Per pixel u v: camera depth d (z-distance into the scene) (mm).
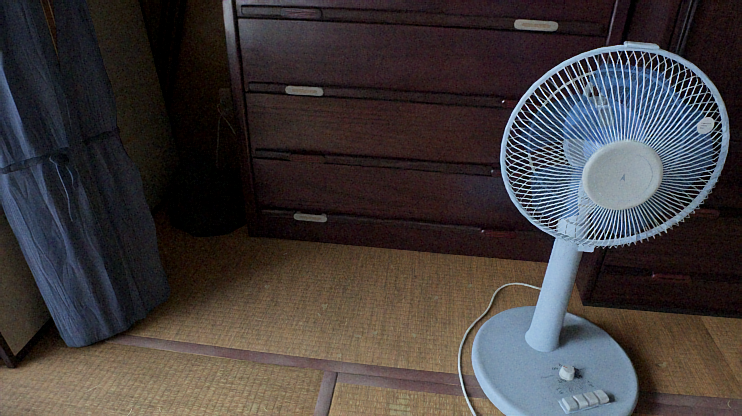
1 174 869
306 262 1367
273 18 1147
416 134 1239
